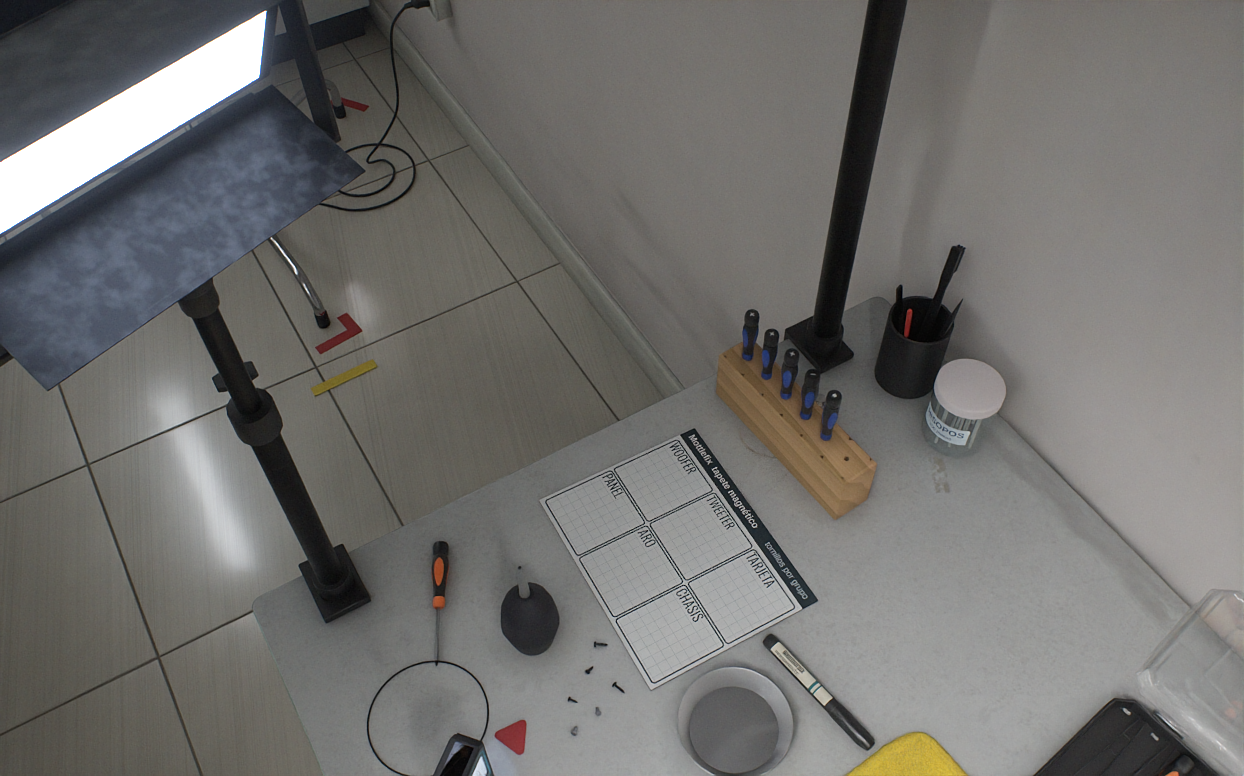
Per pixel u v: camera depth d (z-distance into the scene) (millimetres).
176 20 505
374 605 1094
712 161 1604
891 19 923
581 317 2319
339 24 2845
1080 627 1081
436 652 1059
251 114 744
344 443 2126
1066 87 964
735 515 1154
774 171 1462
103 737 1783
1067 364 1116
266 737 1782
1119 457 1107
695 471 1186
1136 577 1113
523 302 2344
